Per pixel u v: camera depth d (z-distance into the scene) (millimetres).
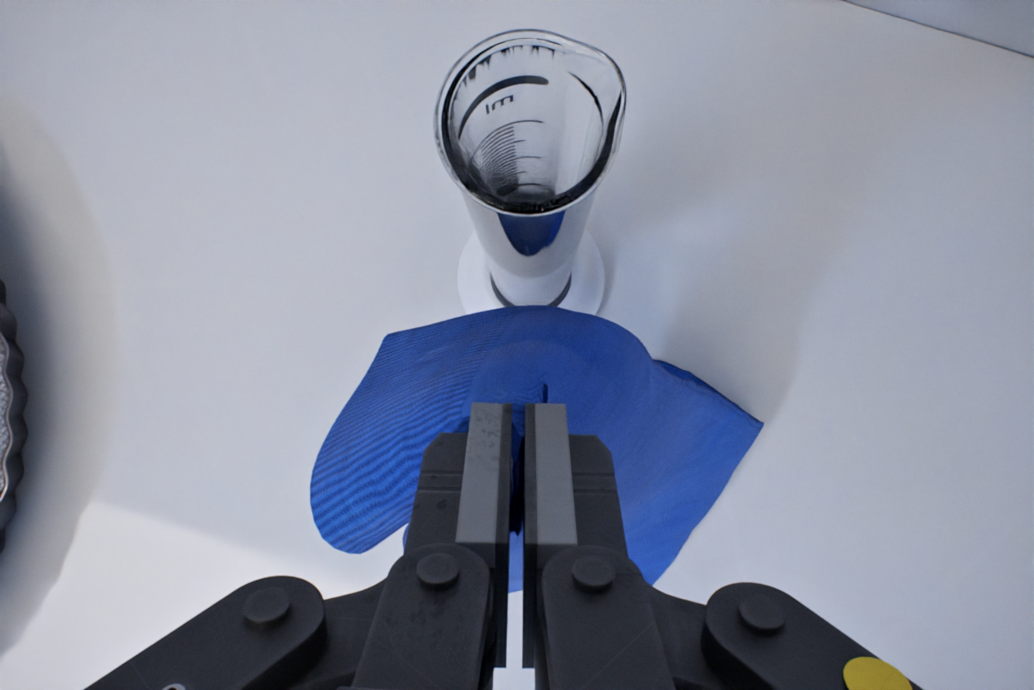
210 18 294
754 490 284
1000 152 289
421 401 145
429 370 161
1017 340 285
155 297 289
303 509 285
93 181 292
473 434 122
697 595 282
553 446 120
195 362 288
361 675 81
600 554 97
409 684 80
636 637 86
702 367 286
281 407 287
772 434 285
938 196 288
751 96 290
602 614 89
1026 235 287
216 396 287
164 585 284
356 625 93
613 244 288
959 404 284
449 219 290
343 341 288
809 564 282
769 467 284
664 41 292
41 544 285
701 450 250
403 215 290
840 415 285
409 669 82
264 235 290
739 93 291
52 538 286
